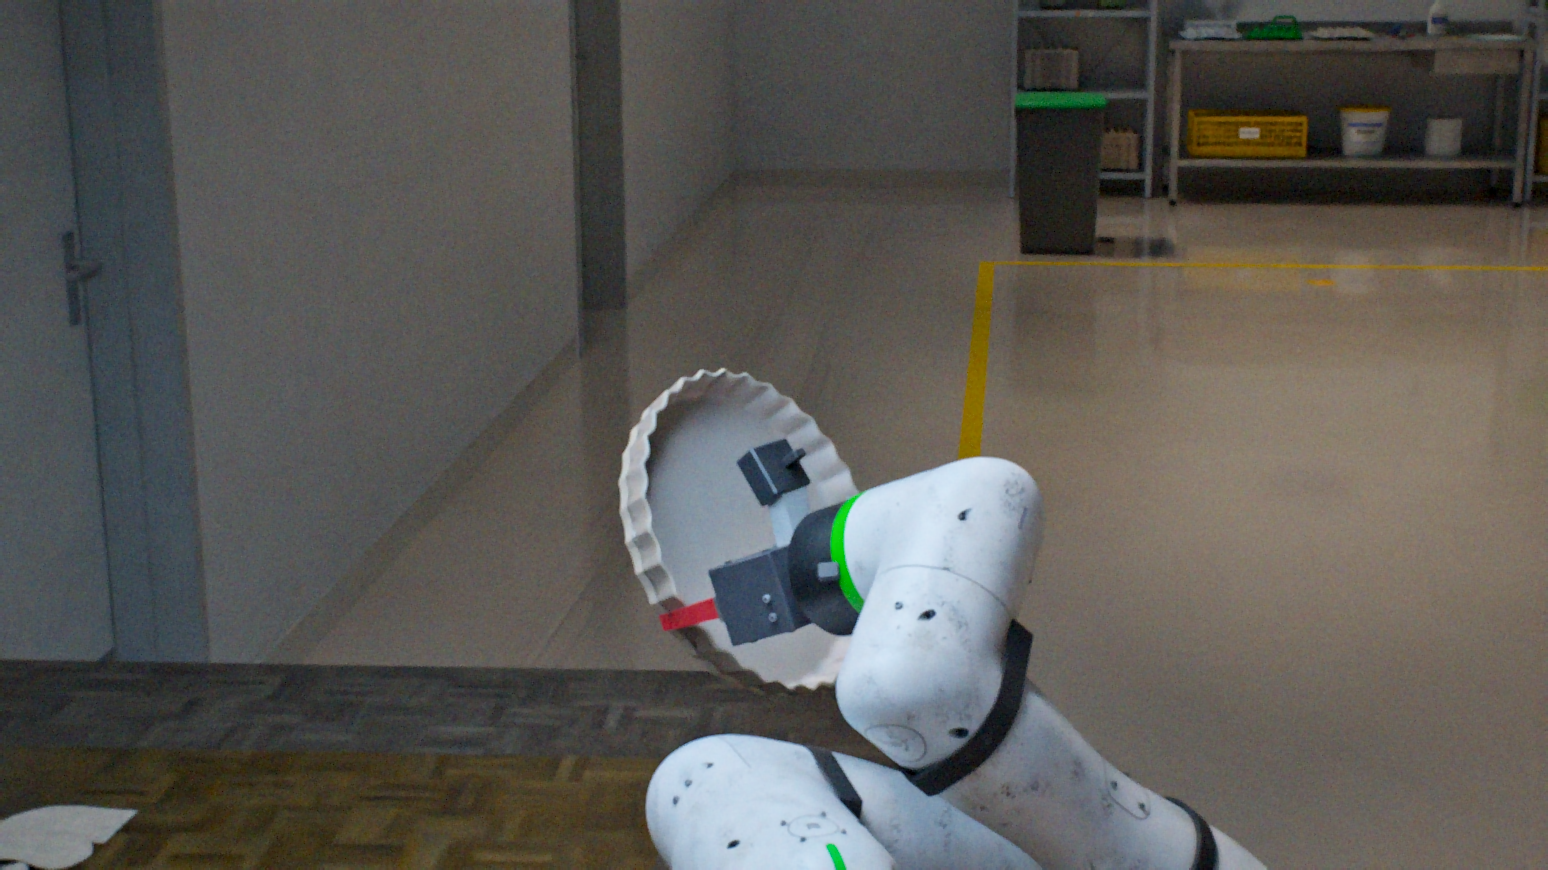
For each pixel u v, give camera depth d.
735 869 1.516
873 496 1.620
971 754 1.488
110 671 2.556
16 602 4.013
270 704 2.450
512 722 2.392
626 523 1.842
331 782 2.236
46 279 4.111
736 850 1.530
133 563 4.408
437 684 2.506
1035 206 10.388
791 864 1.480
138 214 4.242
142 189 4.228
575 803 2.180
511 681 2.513
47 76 4.099
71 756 2.308
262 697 2.471
